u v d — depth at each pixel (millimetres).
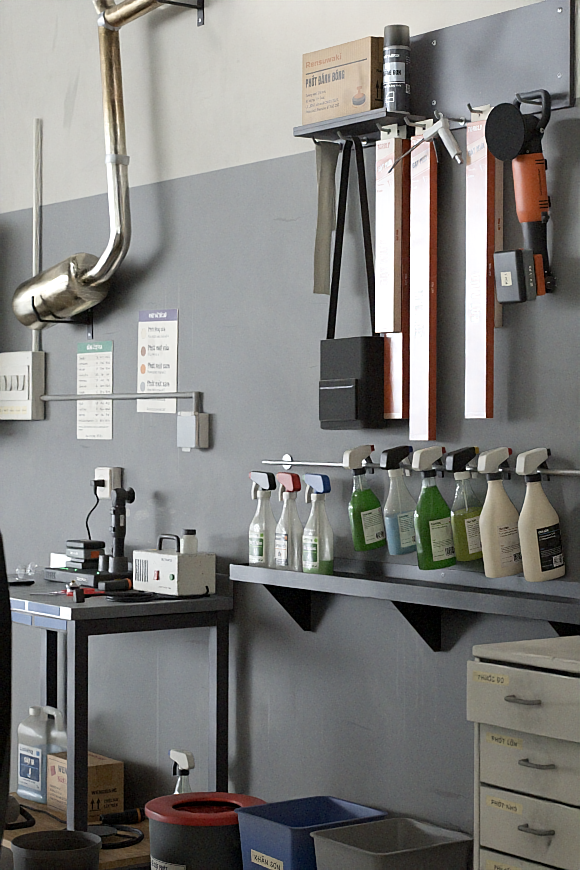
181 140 5033
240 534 4791
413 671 4208
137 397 5186
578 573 3772
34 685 5733
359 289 4377
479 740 3352
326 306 4485
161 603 4647
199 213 4957
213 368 4899
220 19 4874
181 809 4518
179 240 5040
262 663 4707
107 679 5359
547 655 3216
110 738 5344
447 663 4110
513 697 3218
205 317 4931
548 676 3153
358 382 4215
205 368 4931
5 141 5906
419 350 4111
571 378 3790
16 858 4266
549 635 3841
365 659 4355
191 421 4915
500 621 3966
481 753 3345
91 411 5433
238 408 4800
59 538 5602
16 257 5840
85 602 4630
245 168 4776
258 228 4726
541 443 3862
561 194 3815
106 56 5118
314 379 4525
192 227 4986
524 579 3899
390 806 4276
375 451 4325
